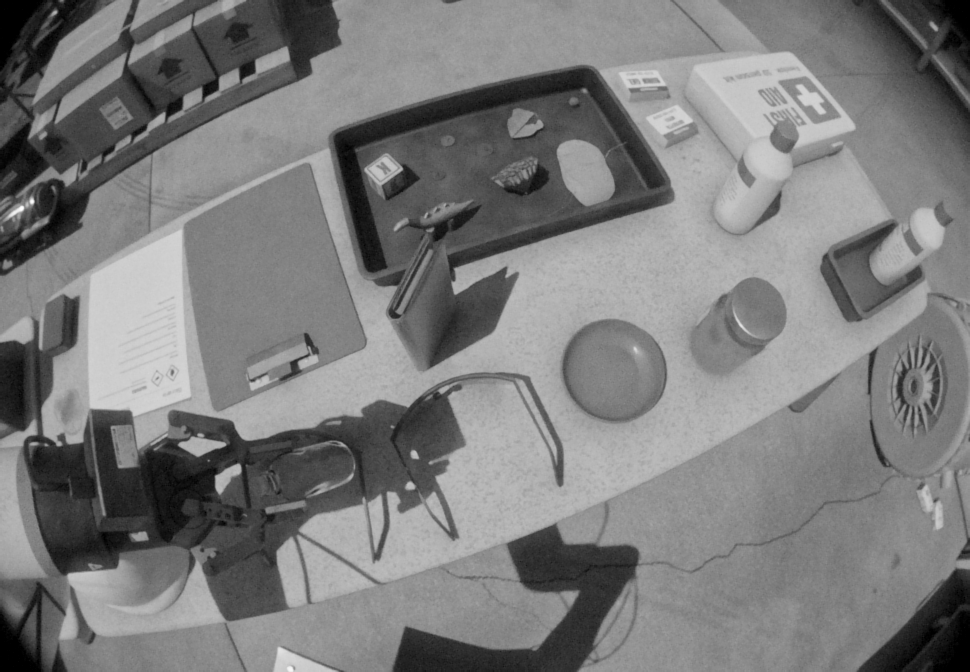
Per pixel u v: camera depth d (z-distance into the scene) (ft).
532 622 3.837
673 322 2.081
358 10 6.275
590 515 4.127
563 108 2.440
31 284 4.984
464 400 1.992
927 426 3.250
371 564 1.790
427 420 1.968
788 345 2.041
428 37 5.973
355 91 5.661
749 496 4.121
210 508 1.065
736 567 3.915
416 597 3.917
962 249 4.986
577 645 3.756
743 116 2.160
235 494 1.869
